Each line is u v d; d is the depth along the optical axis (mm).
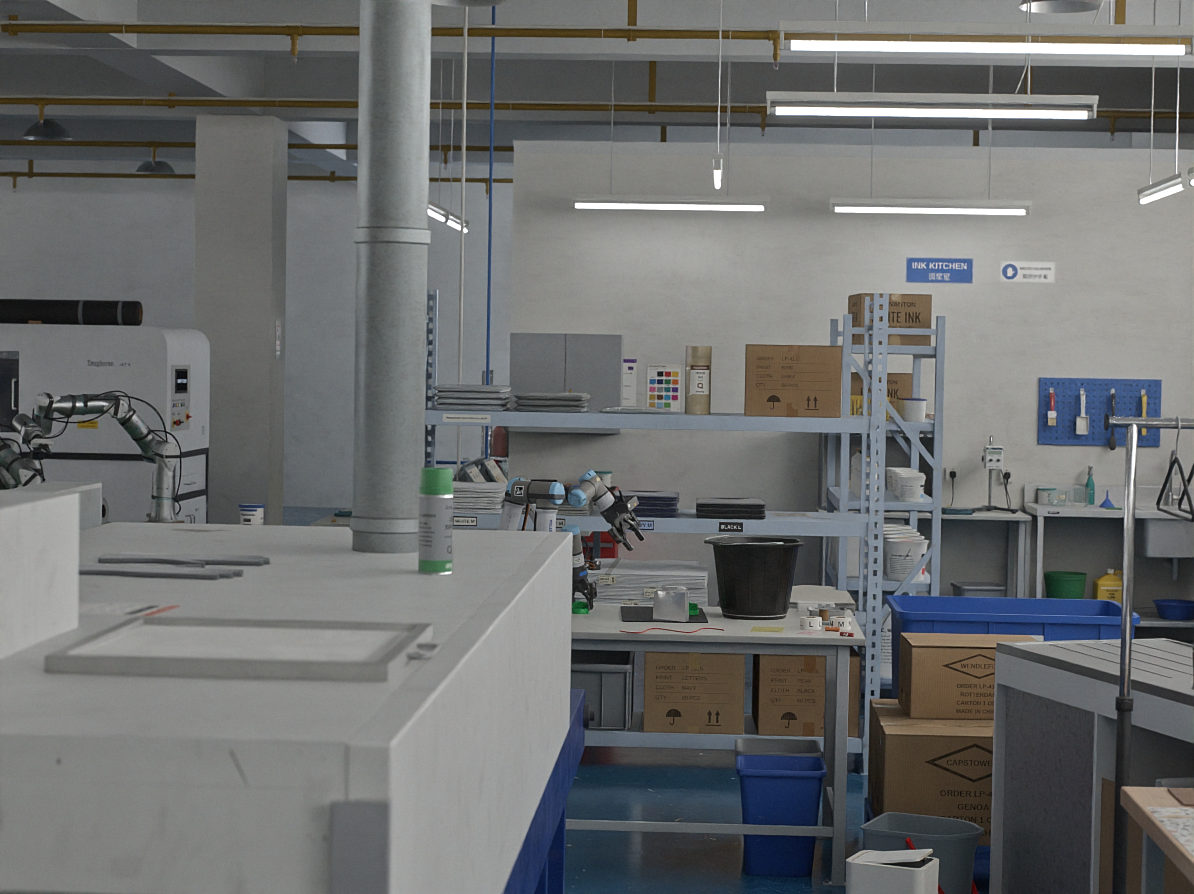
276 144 17703
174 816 2449
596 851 7978
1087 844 6656
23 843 2459
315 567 4415
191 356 14950
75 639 3254
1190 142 18563
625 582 9497
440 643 3286
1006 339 14456
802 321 14520
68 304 14499
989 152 14420
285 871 2445
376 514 4752
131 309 14472
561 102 15988
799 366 9539
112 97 16154
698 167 14520
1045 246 14422
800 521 9537
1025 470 14479
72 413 11883
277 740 2440
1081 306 14424
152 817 2450
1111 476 14451
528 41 13700
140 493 14350
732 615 7936
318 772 2439
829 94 8587
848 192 14475
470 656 3200
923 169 14445
